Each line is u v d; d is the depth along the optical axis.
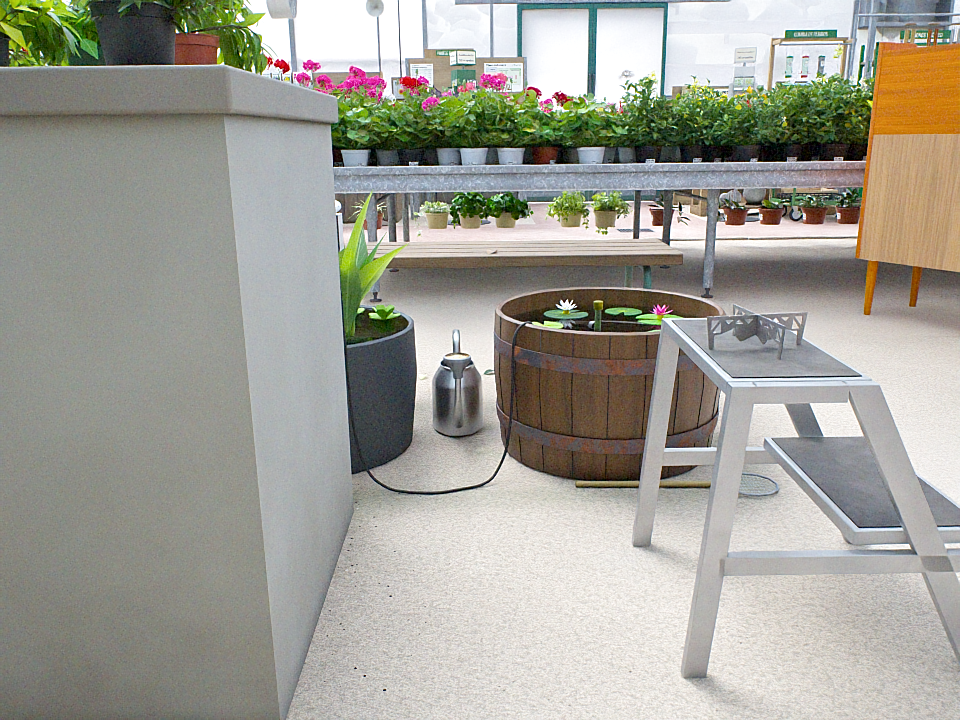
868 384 1.080
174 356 0.955
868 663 1.228
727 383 1.094
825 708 1.133
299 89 1.199
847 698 1.152
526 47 9.206
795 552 1.158
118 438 0.981
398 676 1.210
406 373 1.993
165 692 1.079
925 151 3.198
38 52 1.260
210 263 0.926
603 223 5.729
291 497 1.174
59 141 0.888
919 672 1.206
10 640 1.055
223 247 0.921
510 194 5.665
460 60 7.087
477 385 2.172
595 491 1.831
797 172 3.791
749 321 1.272
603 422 1.816
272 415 1.072
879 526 1.168
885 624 1.324
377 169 3.755
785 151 3.970
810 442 1.488
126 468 0.992
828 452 1.440
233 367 0.959
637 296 2.272
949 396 2.460
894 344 3.070
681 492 1.821
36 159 0.893
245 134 0.964
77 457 0.988
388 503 1.783
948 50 3.065
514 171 3.764
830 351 2.982
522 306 2.209
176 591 1.038
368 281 1.944
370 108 3.951
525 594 1.423
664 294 2.224
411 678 1.205
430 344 3.147
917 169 3.236
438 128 3.831
